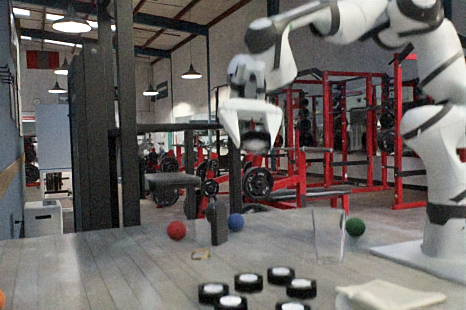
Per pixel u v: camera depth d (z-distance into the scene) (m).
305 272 1.012
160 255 1.192
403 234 1.357
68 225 5.670
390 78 7.984
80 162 1.995
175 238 1.336
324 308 0.802
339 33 1.082
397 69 6.060
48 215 3.449
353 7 1.078
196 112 19.037
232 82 0.991
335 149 9.394
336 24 1.061
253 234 1.412
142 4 14.781
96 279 1.003
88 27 8.366
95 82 2.010
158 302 0.853
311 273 1.004
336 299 0.808
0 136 2.924
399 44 1.181
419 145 1.046
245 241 1.322
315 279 0.962
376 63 8.909
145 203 7.382
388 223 5.256
